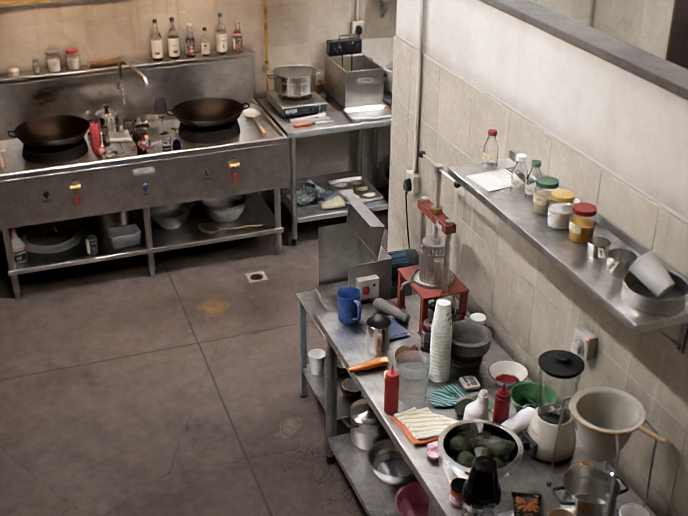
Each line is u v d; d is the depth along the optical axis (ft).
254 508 13.574
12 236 18.458
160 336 17.587
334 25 21.263
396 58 14.537
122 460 14.481
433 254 14.390
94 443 14.834
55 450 14.671
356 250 14.971
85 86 19.748
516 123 11.393
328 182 22.046
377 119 20.092
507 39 11.307
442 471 10.387
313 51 21.367
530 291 11.720
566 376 9.960
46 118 18.995
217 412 15.566
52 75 19.154
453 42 12.669
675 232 8.874
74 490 13.869
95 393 16.003
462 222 13.254
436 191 12.342
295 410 15.624
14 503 13.601
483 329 12.203
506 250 12.150
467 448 10.226
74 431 15.093
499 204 10.477
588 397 9.444
